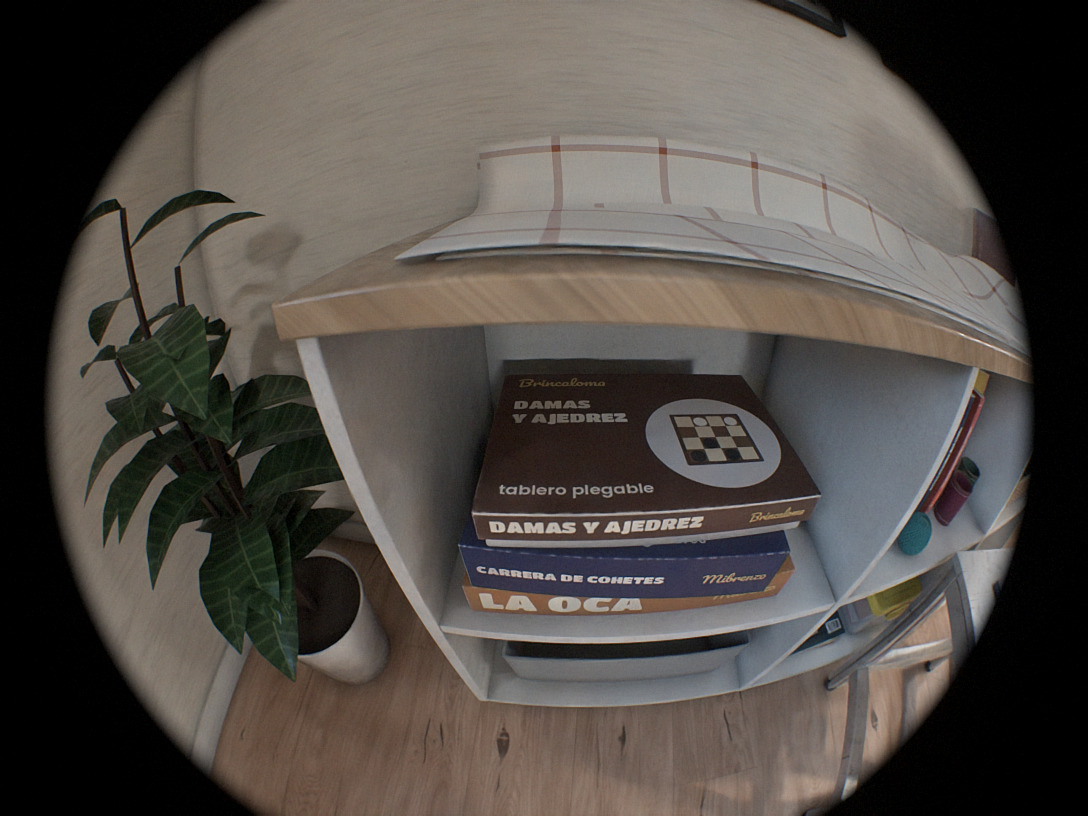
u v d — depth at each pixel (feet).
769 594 1.160
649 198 1.164
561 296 0.523
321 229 1.744
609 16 1.029
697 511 0.907
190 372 0.734
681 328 1.859
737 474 0.990
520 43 1.167
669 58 1.138
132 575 1.075
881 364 0.941
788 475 0.960
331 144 1.464
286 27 0.901
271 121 1.322
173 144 1.067
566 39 1.140
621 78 1.246
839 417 1.231
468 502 1.678
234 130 1.300
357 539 3.178
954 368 0.558
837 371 1.241
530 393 1.408
